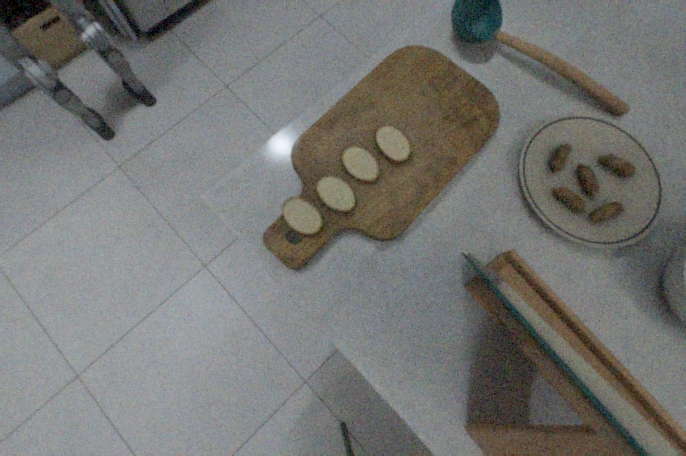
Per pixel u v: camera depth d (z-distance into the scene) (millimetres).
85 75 1593
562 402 416
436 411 411
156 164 1483
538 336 201
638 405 390
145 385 1259
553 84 531
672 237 471
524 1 572
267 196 478
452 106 498
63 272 1360
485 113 496
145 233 1405
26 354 1280
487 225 472
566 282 453
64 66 1604
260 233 464
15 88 1532
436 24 558
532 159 485
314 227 439
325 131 485
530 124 513
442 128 489
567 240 468
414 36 551
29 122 1527
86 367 1272
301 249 441
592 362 404
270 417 1238
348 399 1256
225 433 1222
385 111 495
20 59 1121
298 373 1277
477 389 418
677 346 434
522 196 483
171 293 1345
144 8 1485
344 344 429
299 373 1276
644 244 468
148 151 1499
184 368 1275
